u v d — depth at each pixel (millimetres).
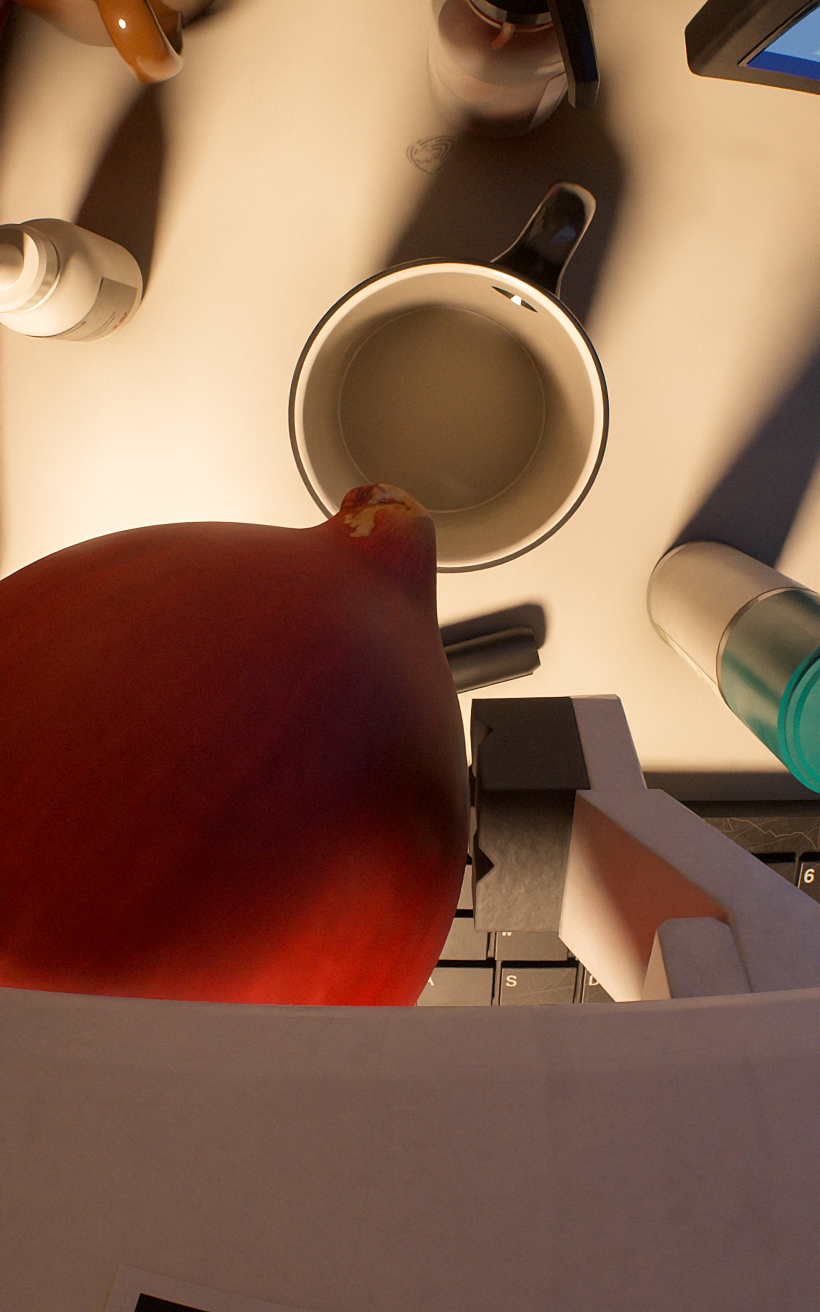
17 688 92
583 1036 57
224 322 342
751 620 264
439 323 337
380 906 99
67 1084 52
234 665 96
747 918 75
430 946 109
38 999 59
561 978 378
